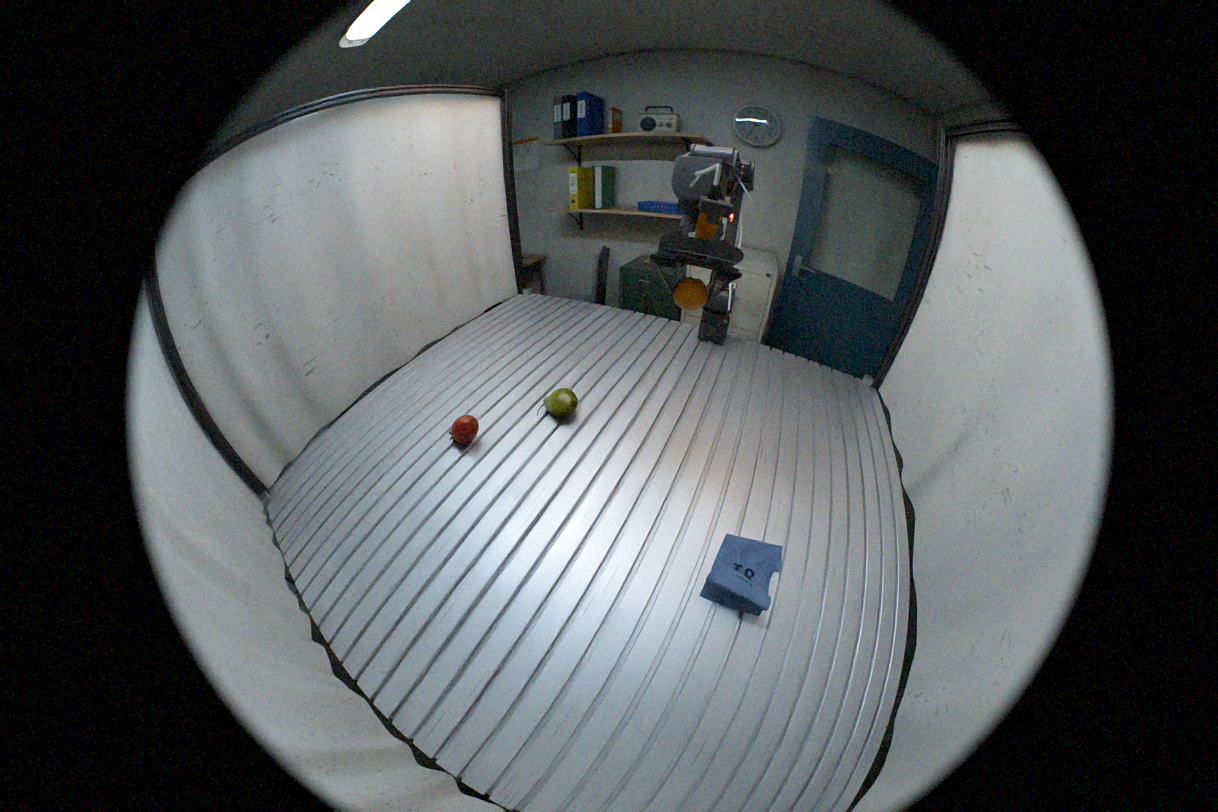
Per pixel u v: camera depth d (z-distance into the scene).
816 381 0.800
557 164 1.849
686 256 0.379
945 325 0.437
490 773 0.161
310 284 0.464
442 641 0.313
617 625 0.362
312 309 0.495
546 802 0.135
